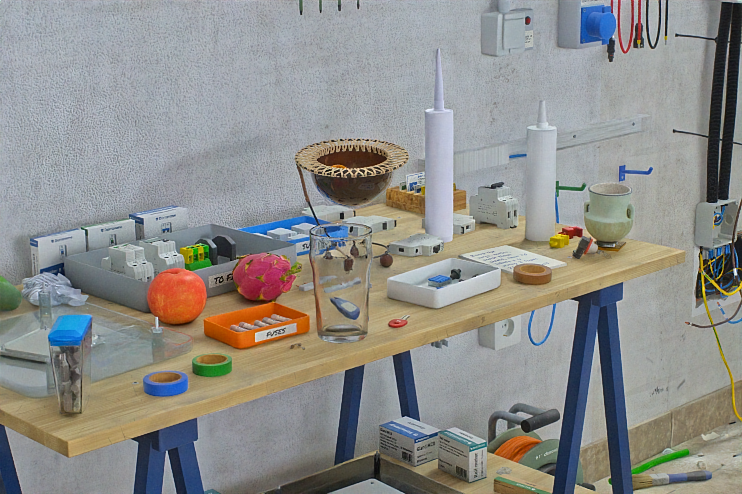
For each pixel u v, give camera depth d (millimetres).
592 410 3567
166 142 2587
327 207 2804
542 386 3420
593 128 3378
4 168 2382
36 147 2415
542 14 3194
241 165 2709
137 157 2551
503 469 2805
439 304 2235
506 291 2322
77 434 1773
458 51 3040
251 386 1931
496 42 3048
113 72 2489
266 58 2704
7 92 2362
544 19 3202
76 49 2433
